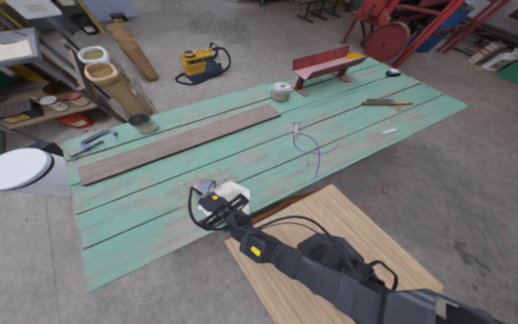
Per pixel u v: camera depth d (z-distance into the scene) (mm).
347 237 535
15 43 1116
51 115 1445
